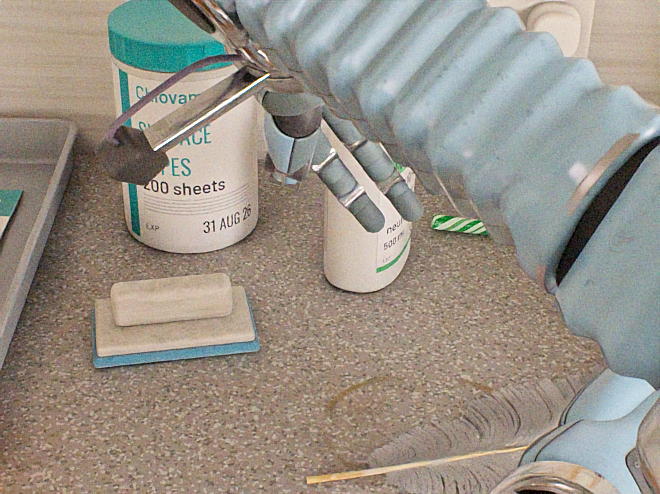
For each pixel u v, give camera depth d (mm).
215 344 759
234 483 660
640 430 315
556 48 365
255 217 895
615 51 938
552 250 343
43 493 651
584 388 496
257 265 856
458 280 843
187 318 767
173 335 757
